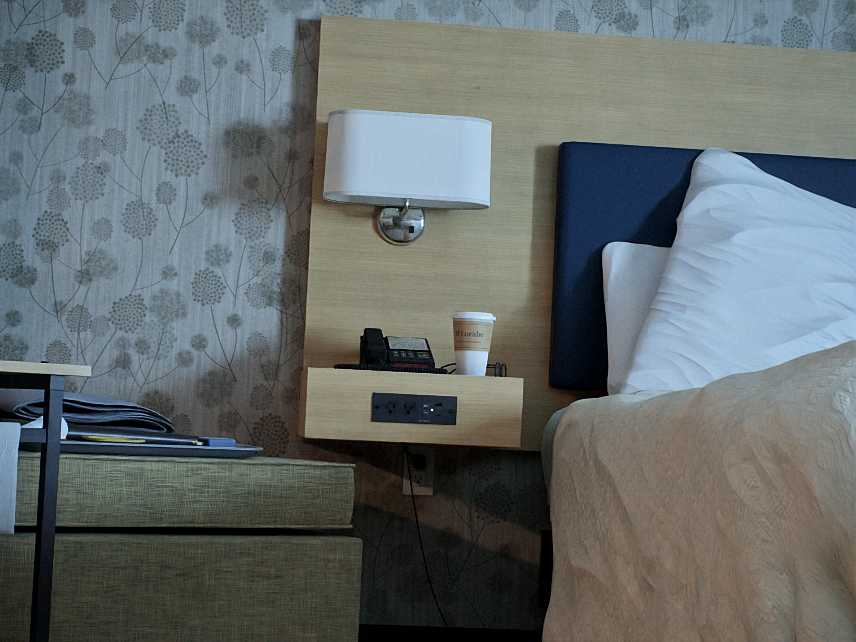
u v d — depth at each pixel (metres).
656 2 4.311
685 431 2.615
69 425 3.418
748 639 2.191
